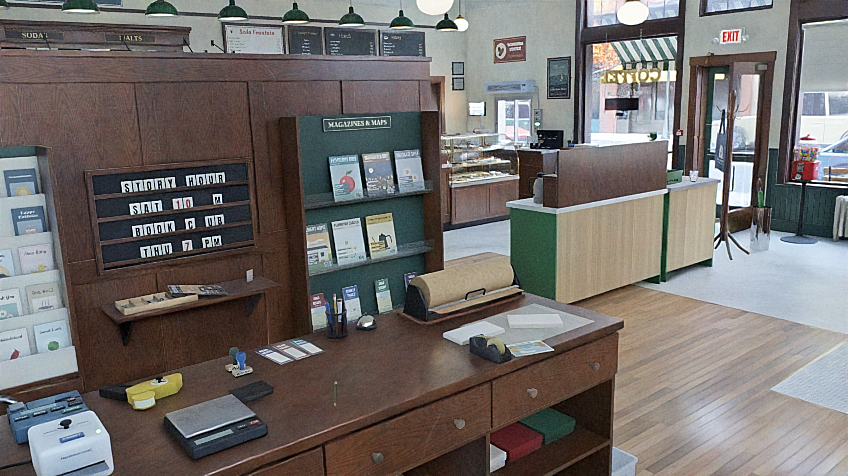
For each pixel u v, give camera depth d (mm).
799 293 5850
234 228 3709
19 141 3028
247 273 3698
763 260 7017
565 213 5249
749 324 5115
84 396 2011
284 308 4014
